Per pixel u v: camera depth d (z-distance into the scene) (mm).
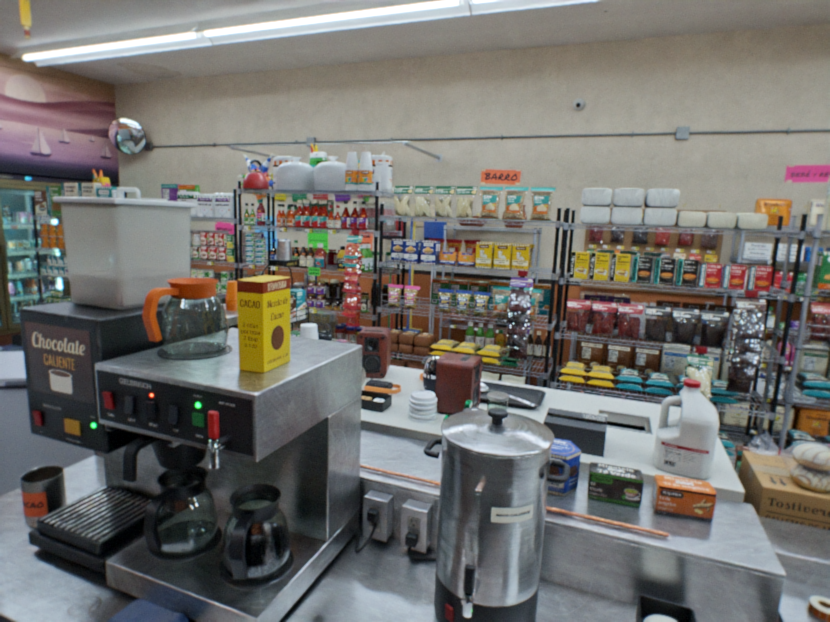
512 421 1075
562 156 4930
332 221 3759
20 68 5785
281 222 3931
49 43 5202
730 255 4495
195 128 6477
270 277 1106
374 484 1399
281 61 5607
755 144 4348
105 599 1142
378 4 3848
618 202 2960
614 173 4785
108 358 1158
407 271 5693
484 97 5118
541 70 4887
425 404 1715
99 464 1752
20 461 2857
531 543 1013
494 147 5153
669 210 2863
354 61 5519
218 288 4259
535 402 1959
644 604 1133
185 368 1075
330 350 1266
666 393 3017
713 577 1112
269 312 1061
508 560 996
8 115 5720
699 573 1121
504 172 5152
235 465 1329
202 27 4462
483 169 5223
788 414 2760
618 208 2962
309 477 1246
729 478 1410
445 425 1074
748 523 1243
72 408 1197
